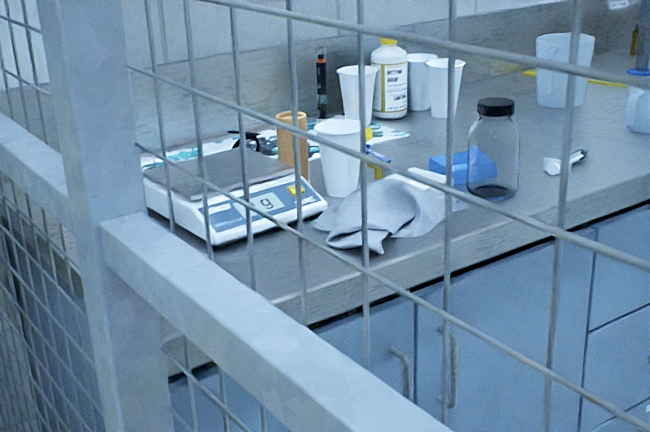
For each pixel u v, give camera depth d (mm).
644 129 1595
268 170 1293
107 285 552
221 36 1657
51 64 516
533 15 2103
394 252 1144
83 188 525
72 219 563
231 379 1042
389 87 1726
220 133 1689
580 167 1438
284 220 1226
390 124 1729
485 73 2067
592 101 1836
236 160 1345
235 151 1390
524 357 282
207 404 1032
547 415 284
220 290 438
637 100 1582
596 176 1394
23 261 1432
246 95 1698
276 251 1162
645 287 1531
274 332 396
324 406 341
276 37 1728
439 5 1953
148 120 1592
